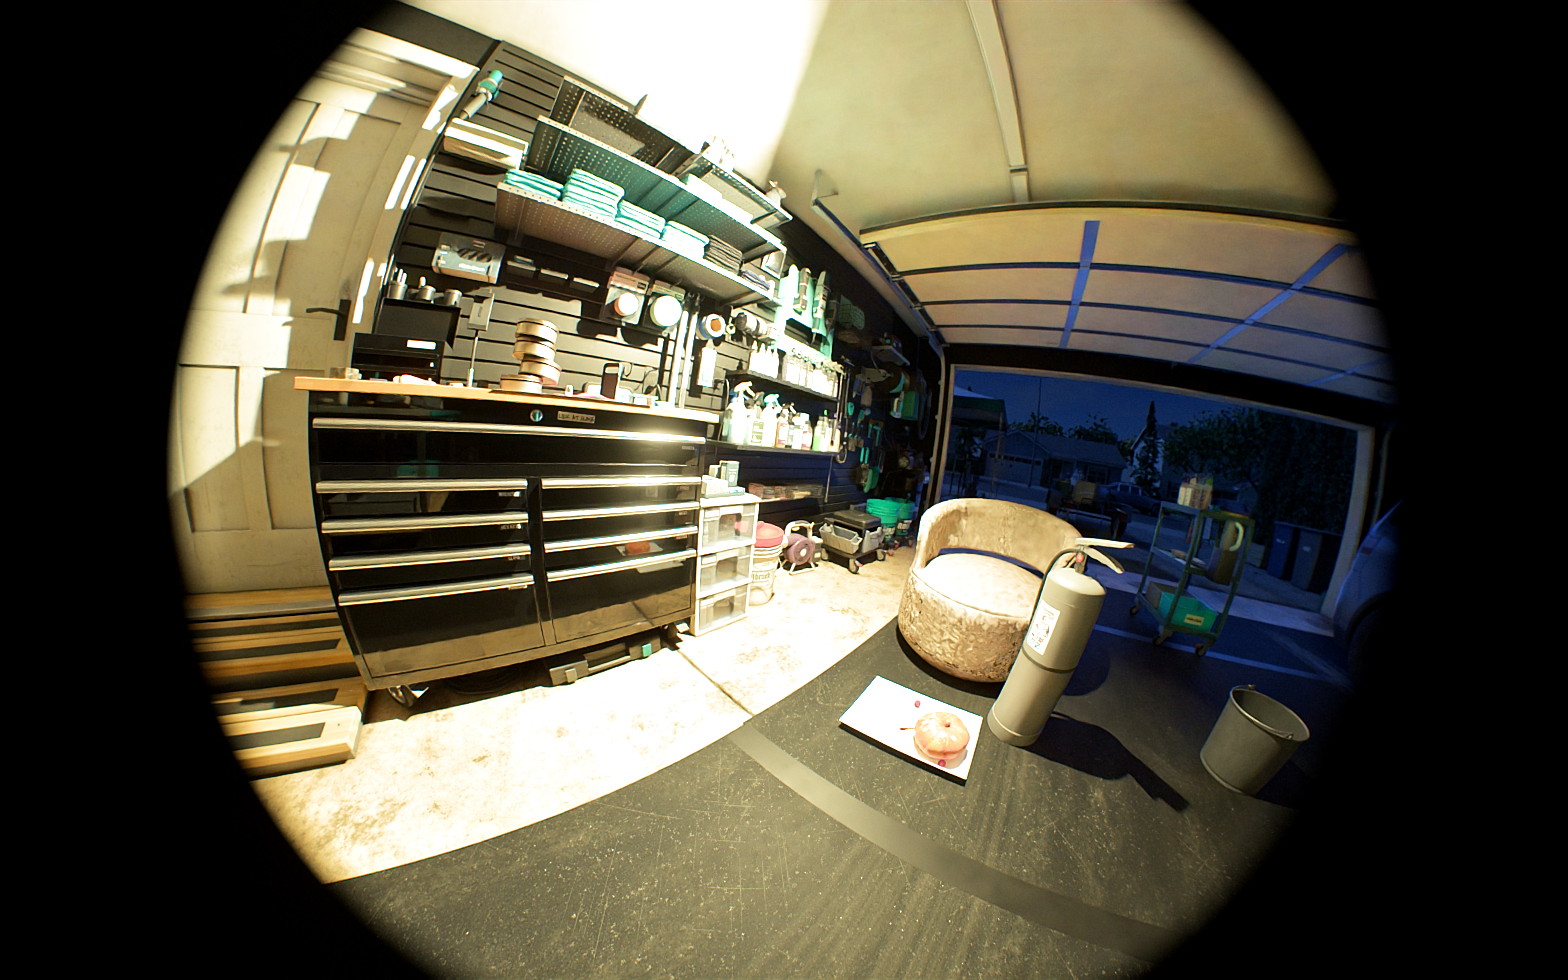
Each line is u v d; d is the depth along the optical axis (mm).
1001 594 1038
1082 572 682
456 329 626
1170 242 703
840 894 312
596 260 1009
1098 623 1379
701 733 750
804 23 482
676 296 1243
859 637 1399
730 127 1037
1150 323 1363
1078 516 6523
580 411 759
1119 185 718
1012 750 656
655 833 407
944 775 613
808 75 719
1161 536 4525
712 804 517
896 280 2107
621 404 817
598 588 866
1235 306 710
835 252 2207
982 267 1645
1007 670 918
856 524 2284
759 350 1816
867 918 257
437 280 579
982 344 2985
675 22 454
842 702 952
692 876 327
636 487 935
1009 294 1860
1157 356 1703
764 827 472
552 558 744
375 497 365
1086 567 673
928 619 1137
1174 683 700
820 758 702
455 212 528
